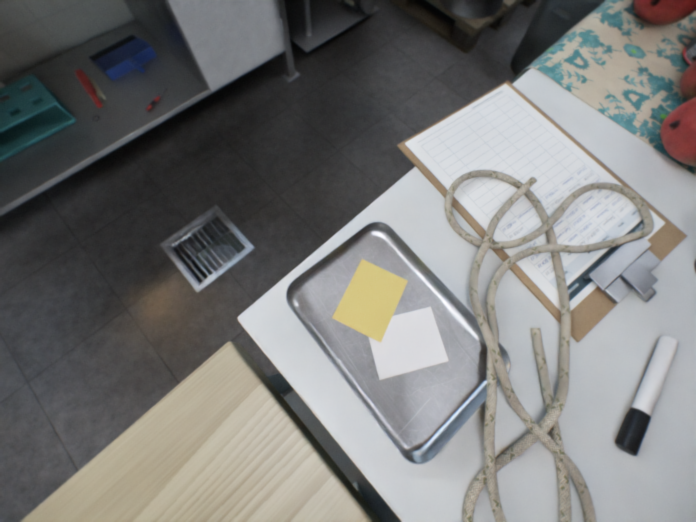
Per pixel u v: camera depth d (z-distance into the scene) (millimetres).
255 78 1647
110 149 1247
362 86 1663
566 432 295
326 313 324
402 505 269
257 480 311
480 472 276
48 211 1314
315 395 297
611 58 492
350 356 310
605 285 338
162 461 313
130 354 1127
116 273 1232
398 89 1668
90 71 1373
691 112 375
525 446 281
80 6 1366
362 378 303
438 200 382
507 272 352
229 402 335
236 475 312
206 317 1187
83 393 1074
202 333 1165
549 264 354
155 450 316
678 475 287
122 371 1105
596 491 279
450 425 287
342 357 309
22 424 1033
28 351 1114
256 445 322
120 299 1196
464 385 305
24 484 975
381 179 1453
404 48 1787
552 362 318
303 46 1659
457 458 283
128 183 1381
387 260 349
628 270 345
